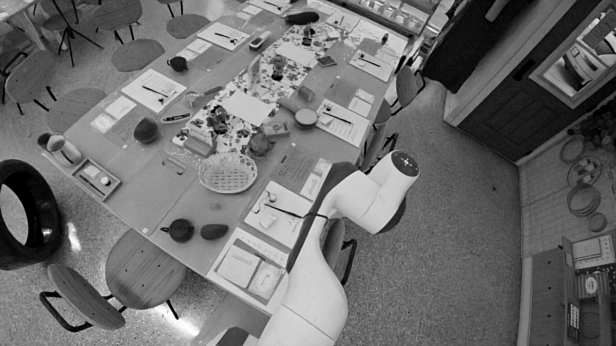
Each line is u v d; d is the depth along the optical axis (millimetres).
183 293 1470
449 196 2253
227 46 1564
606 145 1553
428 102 2913
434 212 2130
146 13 2842
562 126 2088
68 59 2240
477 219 2184
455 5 2335
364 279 1732
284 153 1231
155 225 942
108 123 1126
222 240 972
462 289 1813
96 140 1070
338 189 473
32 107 1876
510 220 2260
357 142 1350
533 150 2456
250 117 1298
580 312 1251
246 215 1039
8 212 1416
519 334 1667
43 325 1163
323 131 1350
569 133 2021
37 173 1338
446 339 1598
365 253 1832
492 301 1799
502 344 1626
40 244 1364
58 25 1889
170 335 1334
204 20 2113
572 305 1244
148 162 1068
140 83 1282
